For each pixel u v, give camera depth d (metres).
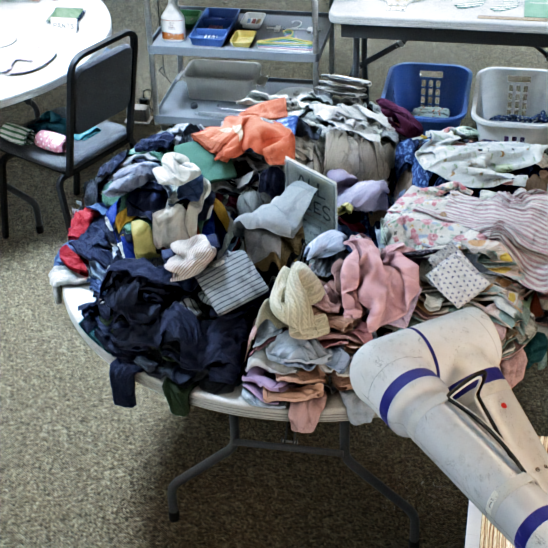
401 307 3.238
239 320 3.290
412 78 6.018
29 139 5.005
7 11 5.443
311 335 3.164
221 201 3.846
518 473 2.052
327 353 3.182
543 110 5.928
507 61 6.614
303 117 4.207
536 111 5.964
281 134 3.776
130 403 3.372
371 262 3.230
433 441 2.161
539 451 2.275
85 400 4.389
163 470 4.081
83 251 3.685
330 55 5.982
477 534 2.700
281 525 3.861
